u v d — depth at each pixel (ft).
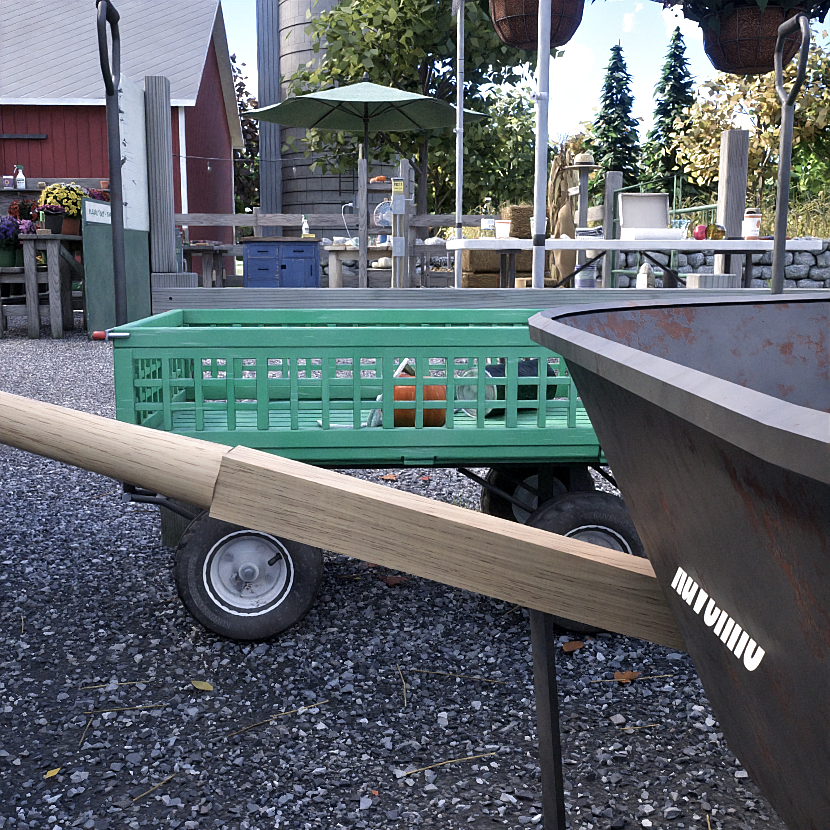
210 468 2.216
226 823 3.840
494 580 2.188
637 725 4.652
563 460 5.473
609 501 5.556
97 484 9.449
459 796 4.036
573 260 32.336
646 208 17.053
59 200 27.233
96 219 25.956
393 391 5.281
